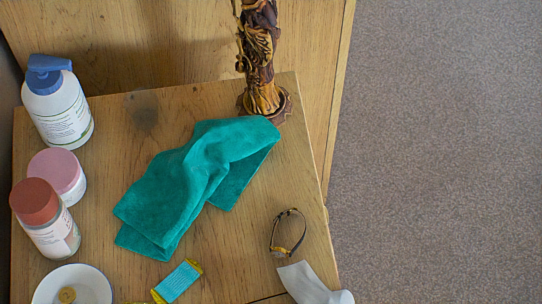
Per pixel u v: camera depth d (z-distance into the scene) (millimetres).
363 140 2127
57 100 1041
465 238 1977
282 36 1293
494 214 2009
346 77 2233
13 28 1176
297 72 1394
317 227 1071
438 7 2357
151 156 1132
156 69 1323
